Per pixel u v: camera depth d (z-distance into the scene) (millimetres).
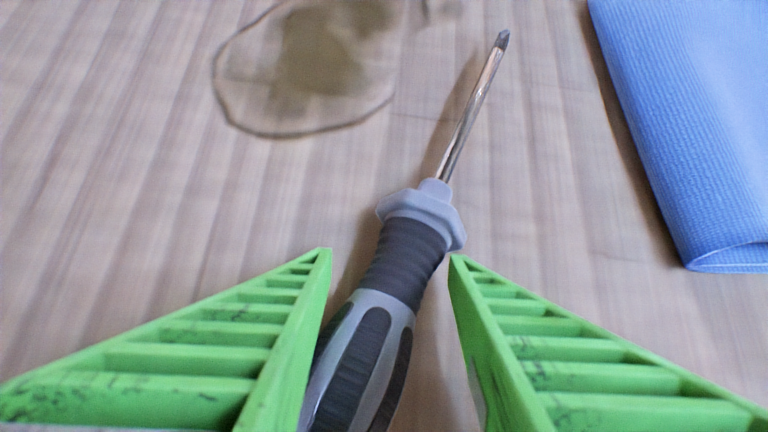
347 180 163
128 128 162
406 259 129
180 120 166
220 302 94
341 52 190
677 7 196
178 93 172
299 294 101
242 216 152
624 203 173
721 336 153
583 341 85
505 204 166
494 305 101
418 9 208
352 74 186
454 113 183
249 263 145
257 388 65
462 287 115
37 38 176
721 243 147
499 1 217
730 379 146
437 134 177
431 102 184
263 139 167
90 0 188
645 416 66
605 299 154
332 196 160
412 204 133
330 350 113
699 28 193
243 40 187
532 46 206
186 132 164
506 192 169
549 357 84
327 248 137
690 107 171
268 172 161
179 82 174
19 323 130
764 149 175
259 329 84
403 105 182
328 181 162
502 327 93
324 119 174
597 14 208
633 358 83
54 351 127
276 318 92
